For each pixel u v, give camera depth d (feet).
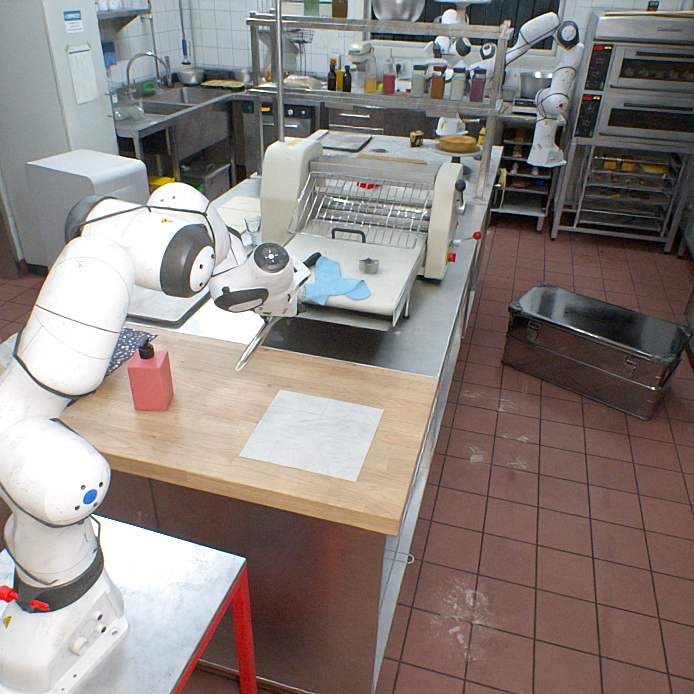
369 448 4.614
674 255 15.730
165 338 5.875
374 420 4.892
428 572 7.261
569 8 15.723
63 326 2.524
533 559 7.463
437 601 6.931
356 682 5.218
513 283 14.067
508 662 6.342
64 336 2.527
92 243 2.587
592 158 16.316
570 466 8.889
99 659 3.040
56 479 2.409
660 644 6.561
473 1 8.440
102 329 2.637
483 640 6.543
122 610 3.258
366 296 5.741
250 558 4.772
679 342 9.699
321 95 9.501
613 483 8.618
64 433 2.587
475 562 7.405
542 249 15.826
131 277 2.693
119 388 5.171
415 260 6.498
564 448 9.223
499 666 6.303
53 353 2.522
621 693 6.102
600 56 13.937
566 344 10.199
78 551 2.874
